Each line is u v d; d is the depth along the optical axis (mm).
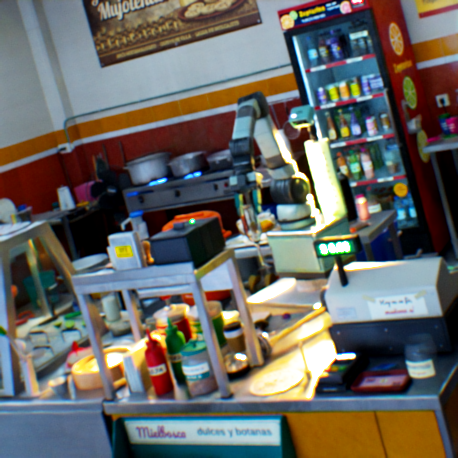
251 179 2914
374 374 2365
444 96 6539
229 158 7078
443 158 6676
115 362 2913
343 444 2340
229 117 7515
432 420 2199
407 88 6306
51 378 3043
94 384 2850
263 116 3254
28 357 2939
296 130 7231
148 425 2655
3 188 7646
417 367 2203
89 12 8011
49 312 7057
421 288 2402
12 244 3105
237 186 2925
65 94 8295
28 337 3674
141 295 2862
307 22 6221
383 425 2269
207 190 7042
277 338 2751
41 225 3241
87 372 2858
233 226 7718
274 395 2419
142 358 2730
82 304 2680
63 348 3375
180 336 2717
